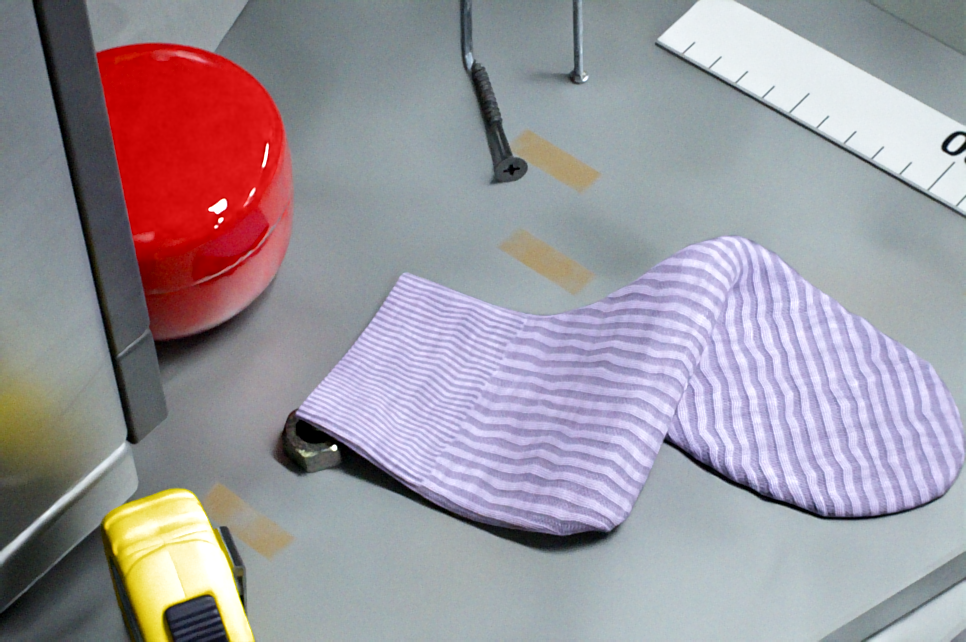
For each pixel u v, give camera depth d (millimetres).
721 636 735
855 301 803
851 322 793
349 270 816
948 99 851
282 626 741
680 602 742
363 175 839
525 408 775
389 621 741
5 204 631
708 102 853
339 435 765
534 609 742
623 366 768
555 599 744
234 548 699
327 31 876
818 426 771
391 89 860
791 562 749
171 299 771
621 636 736
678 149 841
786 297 797
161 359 798
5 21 598
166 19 881
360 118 853
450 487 762
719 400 778
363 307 808
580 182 834
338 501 766
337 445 768
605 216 826
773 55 862
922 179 830
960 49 1967
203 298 776
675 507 761
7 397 672
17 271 648
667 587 745
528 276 813
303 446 767
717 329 793
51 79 630
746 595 743
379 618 742
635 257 816
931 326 797
